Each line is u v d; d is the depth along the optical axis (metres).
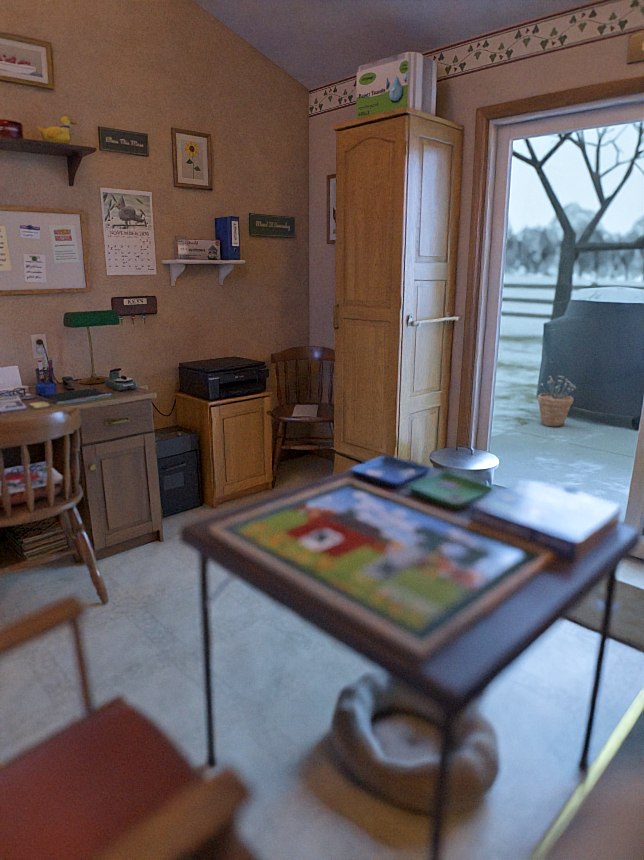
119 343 2.976
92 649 1.952
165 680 1.807
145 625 2.096
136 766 0.867
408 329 2.772
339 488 1.501
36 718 1.631
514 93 2.559
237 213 3.318
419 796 1.309
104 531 2.521
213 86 3.043
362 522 1.291
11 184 2.466
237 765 1.487
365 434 3.029
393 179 2.597
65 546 2.618
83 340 2.840
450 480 1.574
